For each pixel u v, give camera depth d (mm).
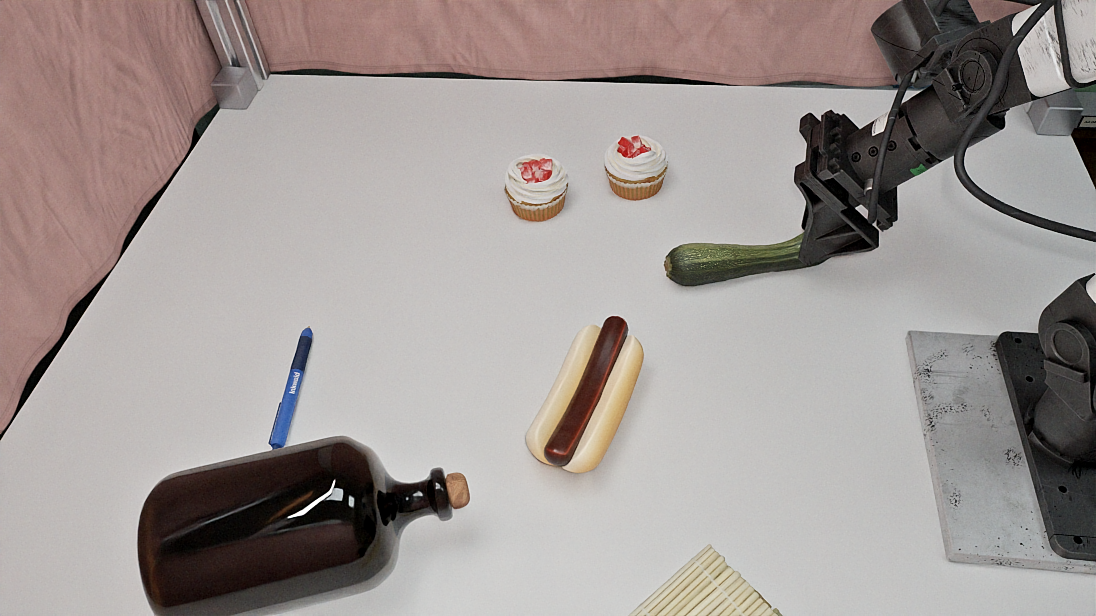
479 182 901
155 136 907
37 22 737
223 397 726
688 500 635
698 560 590
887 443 657
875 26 653
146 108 888
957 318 737
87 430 711
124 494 667
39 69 740
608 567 603
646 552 609
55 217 768
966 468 624
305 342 748
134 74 864
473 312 776
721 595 574
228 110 1021
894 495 627
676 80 1998
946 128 621
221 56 1012
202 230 875
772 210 844
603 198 872
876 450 654
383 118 990
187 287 820
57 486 675
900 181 671
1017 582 578
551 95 1002
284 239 858
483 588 598
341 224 868
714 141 925
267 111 1014
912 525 610
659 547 611
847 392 692
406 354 747
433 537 627
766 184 872
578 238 834
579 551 612
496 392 713
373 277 814
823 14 925
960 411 658
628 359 673
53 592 614
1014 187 847
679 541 613
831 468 646
